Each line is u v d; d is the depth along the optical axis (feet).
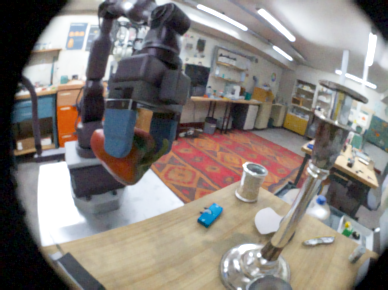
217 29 9.005
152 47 0.638
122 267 0.708
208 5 7.317
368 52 5.371
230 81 13.849
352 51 6.622
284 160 10.614
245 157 9.888
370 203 4.202
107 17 1.079
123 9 0.843
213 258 0.925
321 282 0.735
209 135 11.993
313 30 6.678
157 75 0.616
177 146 9.444
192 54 10.374
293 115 18.033
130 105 0.548
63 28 4.581
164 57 0.627
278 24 7.248
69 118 5.059
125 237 0.908
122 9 0.855
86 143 1.471
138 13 0.773
